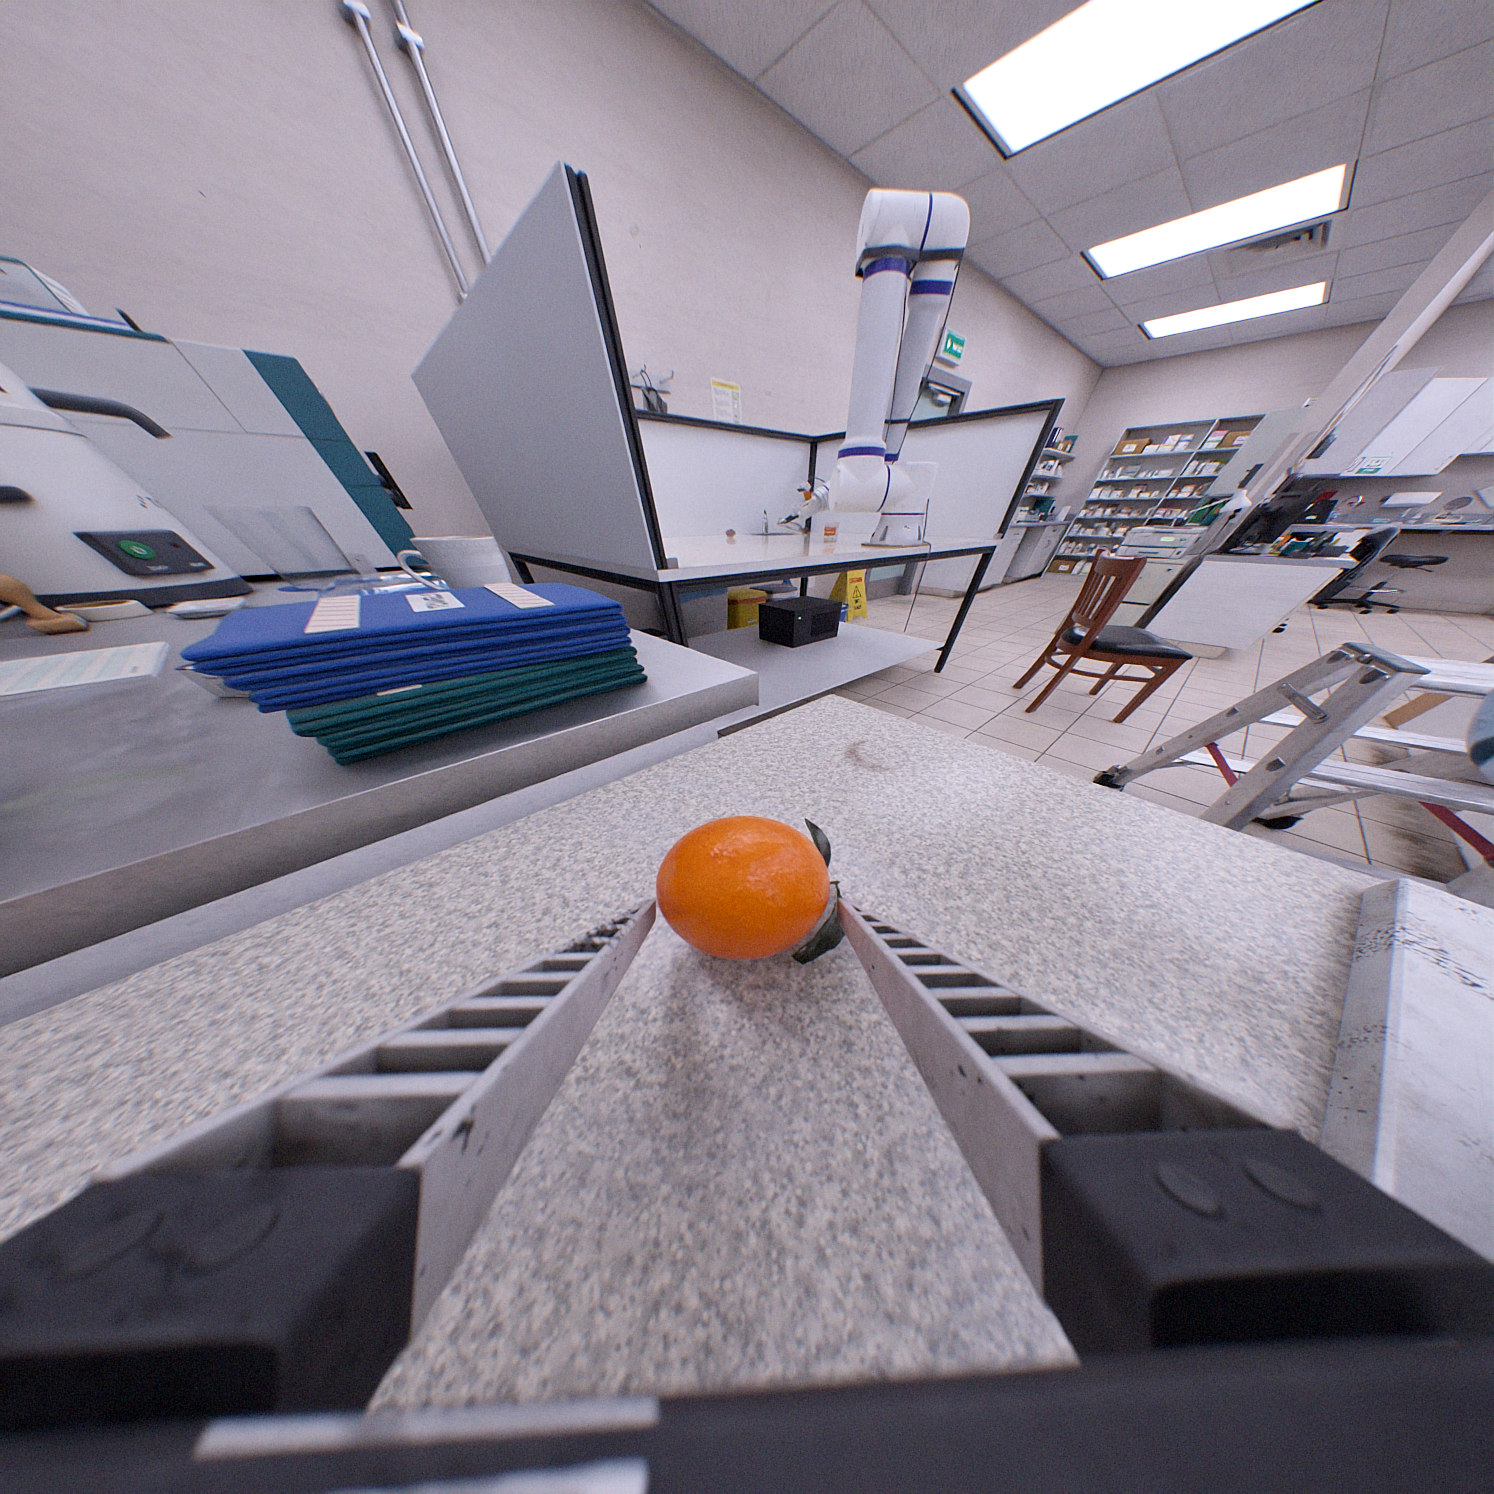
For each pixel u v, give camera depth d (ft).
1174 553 7.935
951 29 4.249
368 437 4.602
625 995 0.438
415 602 0.731
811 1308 0.266
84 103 2.866
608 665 0.869
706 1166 0.324
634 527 2.572
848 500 4.157
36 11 2.642
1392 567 12.702
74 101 2.845
